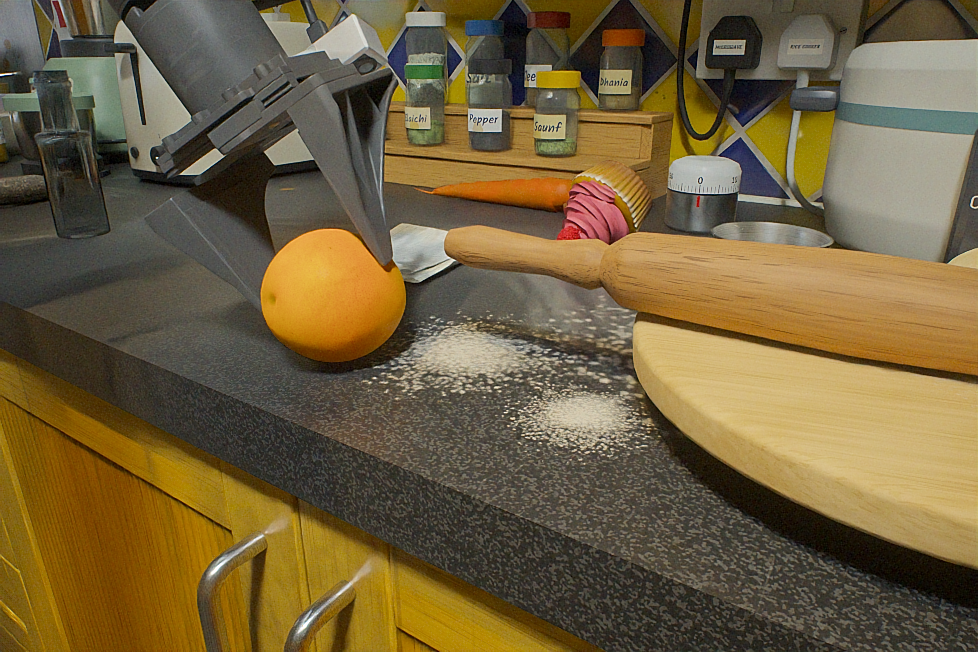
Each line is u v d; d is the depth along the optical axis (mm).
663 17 731
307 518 322
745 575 198
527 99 794
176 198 319
